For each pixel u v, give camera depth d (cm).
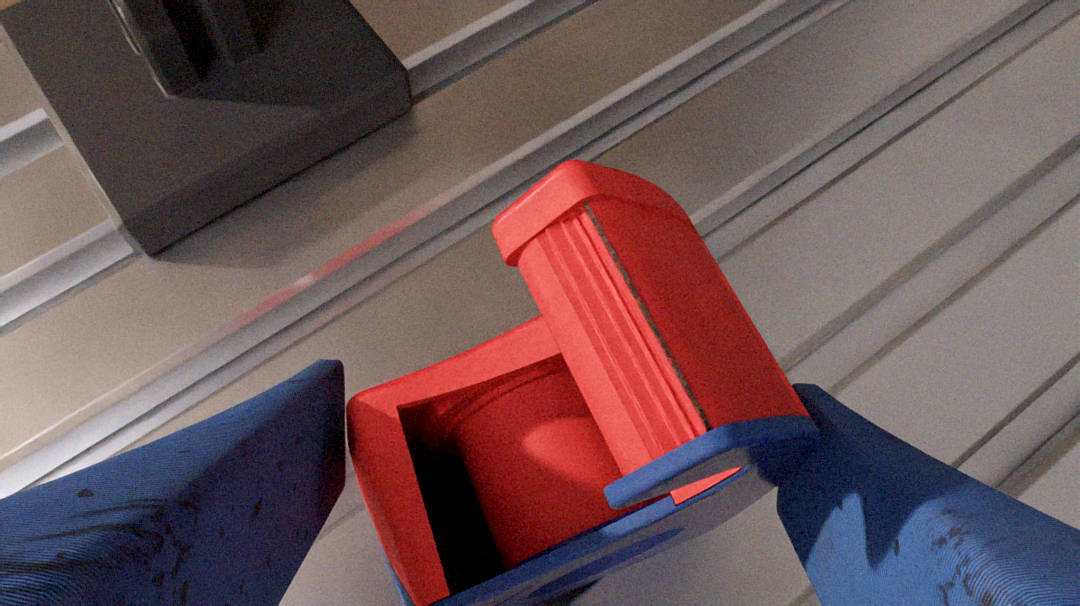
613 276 7.1
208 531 7.0
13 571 5.2
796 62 18.0
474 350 10.3
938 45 18.3
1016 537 6.4
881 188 16.8
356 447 10.4
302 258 15.8
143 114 15.5
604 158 16.8
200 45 15.7
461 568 13.4
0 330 16.3
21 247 15.7
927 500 7.1
